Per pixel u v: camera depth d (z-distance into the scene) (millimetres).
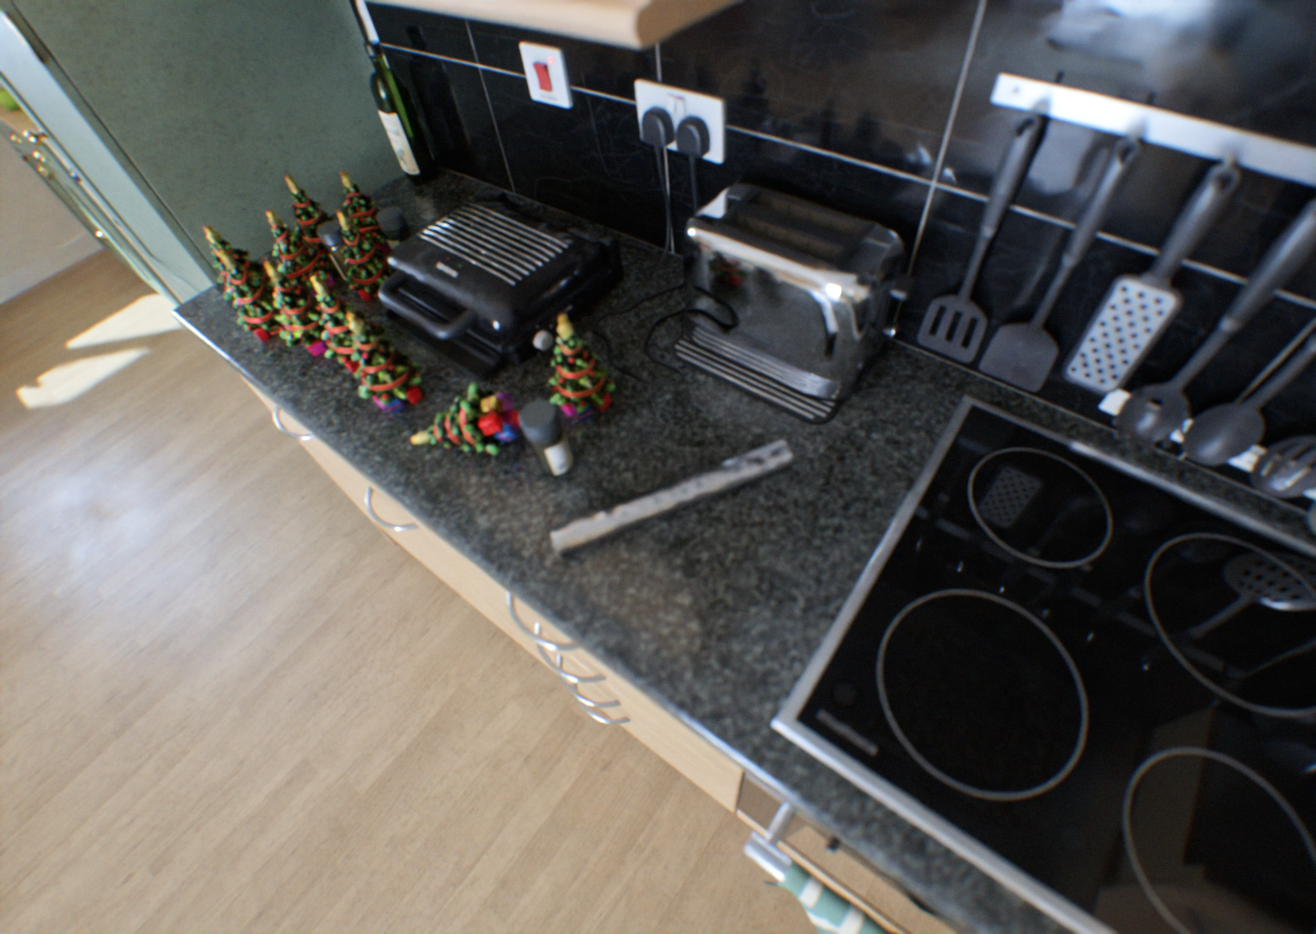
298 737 1413
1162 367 651
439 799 1319
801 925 1147
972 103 590
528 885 1211
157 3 841
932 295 774
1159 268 543
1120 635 583
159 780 1357
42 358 2387
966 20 543
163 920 1182
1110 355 680
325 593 1652
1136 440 731
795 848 952
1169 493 681
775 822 656
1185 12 446
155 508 1864
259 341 945
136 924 1177
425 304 891
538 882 1214
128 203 1128
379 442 797
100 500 1896
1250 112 462
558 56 858
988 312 741
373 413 831
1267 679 546
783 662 593
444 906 1192
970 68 569
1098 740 525
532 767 1355
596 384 768
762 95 723
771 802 742
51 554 1772
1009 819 492
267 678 1506
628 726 1174
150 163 926
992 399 789
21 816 1311
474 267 841
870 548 665
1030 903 458
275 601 1642
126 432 2084
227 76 958
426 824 1288
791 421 783
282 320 865
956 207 675
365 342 752
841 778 525
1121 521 662
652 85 798
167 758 1388
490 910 1185
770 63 689
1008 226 653
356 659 1530
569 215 1107
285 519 1813
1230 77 456
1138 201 558
